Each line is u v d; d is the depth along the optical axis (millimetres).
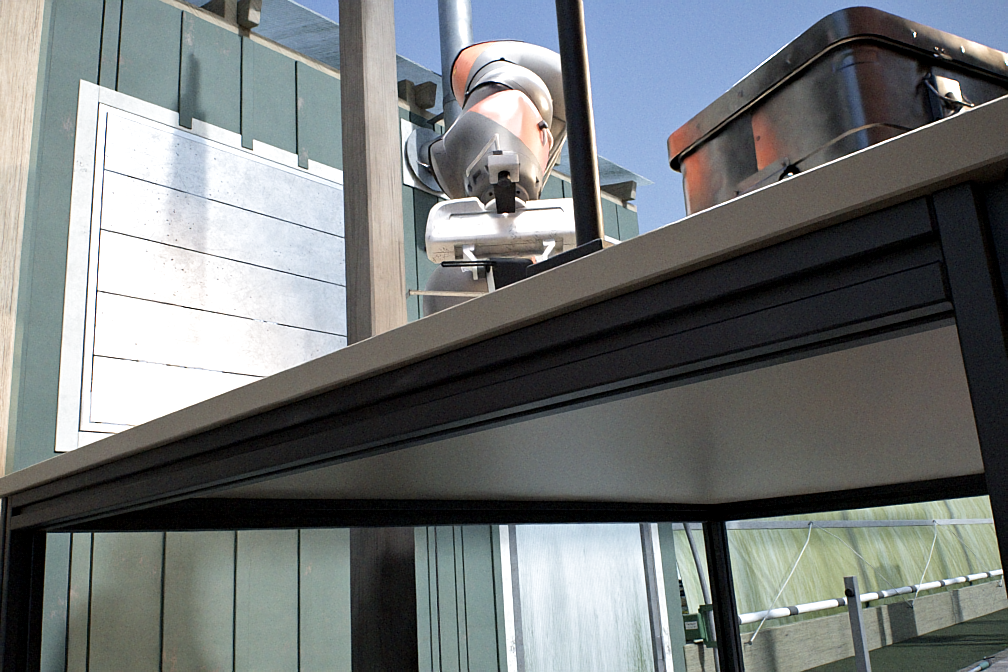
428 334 573
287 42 3097
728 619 2311
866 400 872
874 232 381
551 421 876
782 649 4441
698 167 1043
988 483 336
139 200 2371
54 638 1990
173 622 2191
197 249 2467
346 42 2067
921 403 914
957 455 1490
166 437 826
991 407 338
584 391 491
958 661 4419
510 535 3169
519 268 1021
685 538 4227
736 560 4432
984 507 8054
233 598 2335
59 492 1034
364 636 1721
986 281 346
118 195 2329
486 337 545
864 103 839
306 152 2841
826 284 404
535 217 1062
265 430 721
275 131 2782
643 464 1317
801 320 399
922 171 360
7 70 1533
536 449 1075
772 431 1049
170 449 839
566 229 1041
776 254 412
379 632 1695
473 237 1039
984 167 346
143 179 2393
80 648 2027
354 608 1754
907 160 365
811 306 397
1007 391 335
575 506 1969
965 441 1290
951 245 357
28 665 1126
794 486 1935
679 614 3852
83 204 2260
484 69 1392
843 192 383
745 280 422
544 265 519
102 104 2356
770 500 2272
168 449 842
